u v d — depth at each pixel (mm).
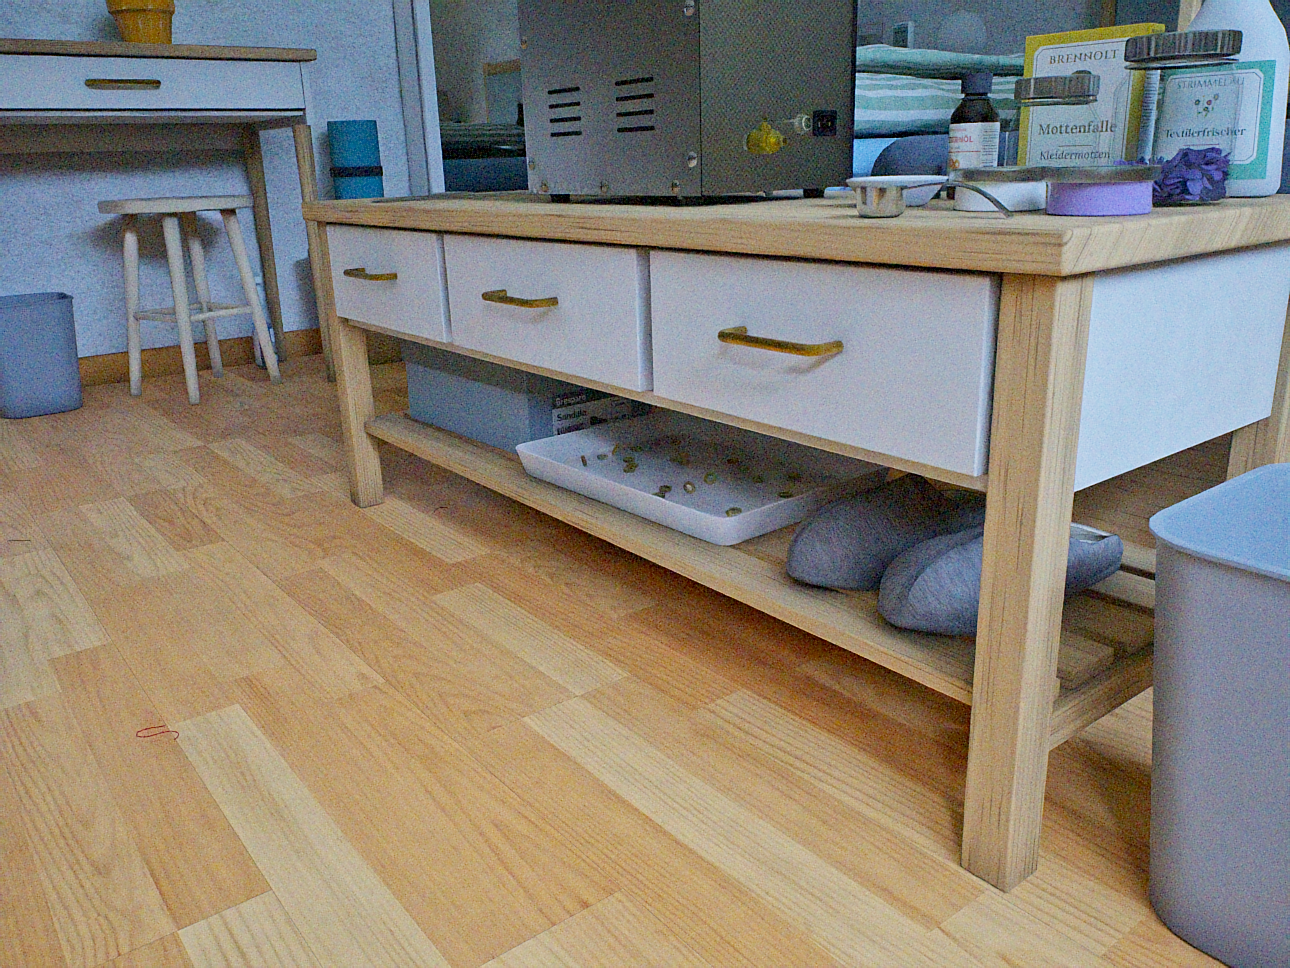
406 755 925
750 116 964
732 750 916
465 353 1240
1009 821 712
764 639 1123
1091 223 613
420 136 2868
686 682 1037
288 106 2312
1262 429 861
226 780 896
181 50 2139
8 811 863
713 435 1370
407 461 1841
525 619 1191
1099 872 748
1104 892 728
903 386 702
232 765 919
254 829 828
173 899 752
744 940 695
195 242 2491
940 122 1501
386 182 2949
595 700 1008
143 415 2257
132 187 2558
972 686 740
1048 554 660
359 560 1386
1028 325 622
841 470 1208
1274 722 589
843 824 811
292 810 851
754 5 938
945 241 637
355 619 1206
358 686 1051
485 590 1276
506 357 1127
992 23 3323
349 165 2685
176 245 2274
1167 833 669
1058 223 622
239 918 730
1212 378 772
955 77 1754
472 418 1433
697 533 1035
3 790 892
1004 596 676
